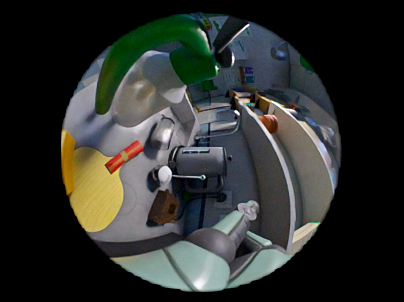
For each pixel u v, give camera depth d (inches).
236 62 27.53
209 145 23.16
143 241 2.83
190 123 24.99
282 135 13.76
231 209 11.27
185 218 12.26
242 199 11.72
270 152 8.02
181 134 22.34
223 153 9.82
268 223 4.97
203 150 10.89
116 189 3.09
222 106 36.18
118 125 4.05
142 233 3.57
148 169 7.38
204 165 9.91
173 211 7.51
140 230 3.61
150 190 7.01
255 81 36.30
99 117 2.05
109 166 2.94
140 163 6.46
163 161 9.98
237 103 26.55
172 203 7.59
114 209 2.22
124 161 4.26
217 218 10.93
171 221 6.66
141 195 5.70
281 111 11.59
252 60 21.33
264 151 9.84
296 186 7.04
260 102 24.37
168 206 6.83
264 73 26.51
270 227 4.10
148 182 7.02
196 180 17.58
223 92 53.21
